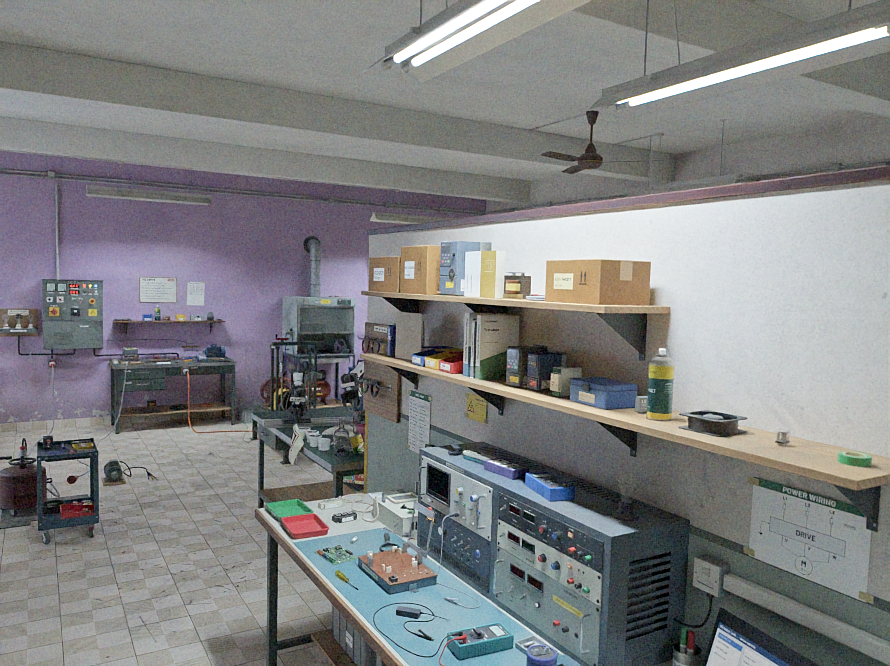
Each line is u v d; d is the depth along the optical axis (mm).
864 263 1557
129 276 8555
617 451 2229
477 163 8749
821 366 1646
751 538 1809
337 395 10027
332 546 2753
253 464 6927
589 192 9006
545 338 2536
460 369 2711
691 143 7193
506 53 4549
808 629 1682
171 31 4313
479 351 2550
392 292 3111
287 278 9550
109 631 3620
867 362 1555
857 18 2097
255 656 3420
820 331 1647
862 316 1563
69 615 3777
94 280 8166
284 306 9459
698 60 2600
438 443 3223
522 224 2647
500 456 2647
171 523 5219
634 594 1965
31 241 8010
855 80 4144
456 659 1952
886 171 1503
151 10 3979
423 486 2710
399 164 8987
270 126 5553
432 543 2654
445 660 1945
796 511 1700
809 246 1667
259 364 9448
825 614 1638
